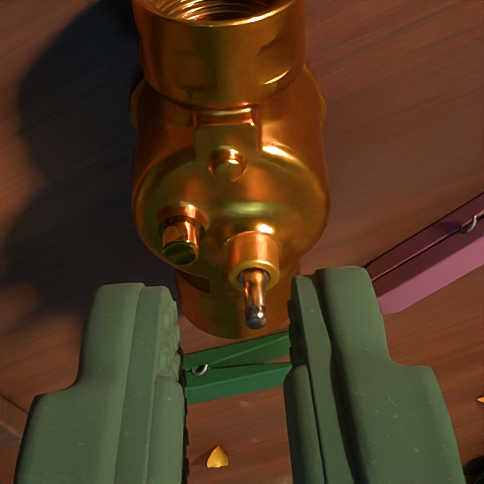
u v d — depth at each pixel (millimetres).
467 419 304
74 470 76
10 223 213
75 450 78
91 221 213
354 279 102
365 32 170
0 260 224
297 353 95
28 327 249
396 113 187
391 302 220
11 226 214
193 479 336
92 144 192
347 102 184
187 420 296
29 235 216
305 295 101
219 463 319
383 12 166
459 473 72
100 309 101
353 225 217
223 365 257
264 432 305
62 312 243
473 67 177
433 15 166
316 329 94
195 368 256
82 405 84
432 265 209
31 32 167
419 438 76
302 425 81
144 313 100
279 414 294
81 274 230
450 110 186
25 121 186
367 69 177
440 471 73
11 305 240
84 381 88
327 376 87
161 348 97
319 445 78
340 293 99
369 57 175
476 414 301
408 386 83
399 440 76
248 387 252
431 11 165
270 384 251
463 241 205
